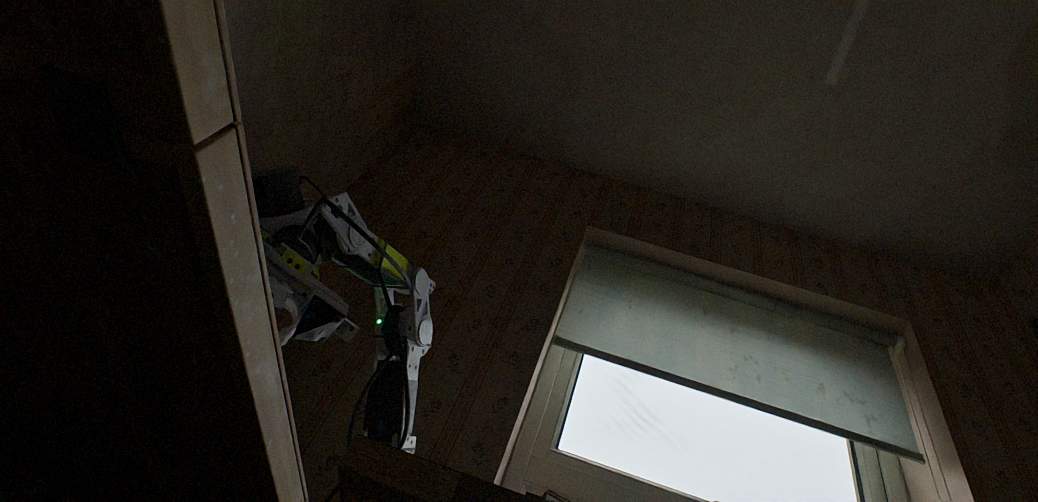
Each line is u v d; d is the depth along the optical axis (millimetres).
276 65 1295
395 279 876
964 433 1382
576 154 2075
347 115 1676
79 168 441
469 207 1823
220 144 359
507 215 1818
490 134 2131
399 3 1783
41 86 346
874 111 1699
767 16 1641
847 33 1605
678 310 1705
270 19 1228
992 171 1695
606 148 2027
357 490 540
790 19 1628
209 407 604
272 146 1370
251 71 1220
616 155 2031
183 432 659
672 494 1399
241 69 1188
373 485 524
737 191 1972
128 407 666
